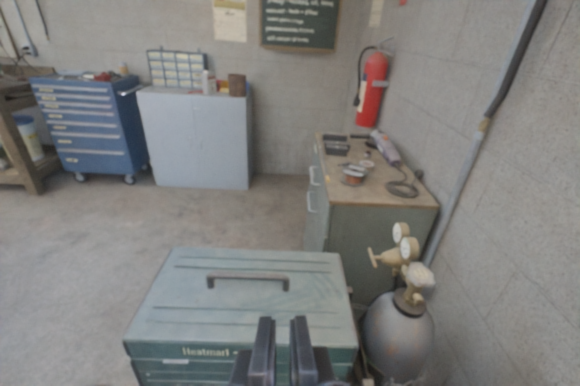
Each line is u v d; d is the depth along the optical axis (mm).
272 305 628
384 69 1567
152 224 2208
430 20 1156
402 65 1424
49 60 2527
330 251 1070
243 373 89
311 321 599
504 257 711
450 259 938
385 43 1699
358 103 1678
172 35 2436
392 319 688
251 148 2855
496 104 710
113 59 2527
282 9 2338
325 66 2573
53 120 2318
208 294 643
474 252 823
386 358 696
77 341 1380
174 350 562
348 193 997
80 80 2222
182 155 2557
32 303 1544
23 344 1351
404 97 1382
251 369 79
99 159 2498
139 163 2663
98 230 2106
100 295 1616
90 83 2174
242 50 2500
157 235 2099
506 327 694
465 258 862
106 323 1470
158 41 2458
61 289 1634
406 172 1185
